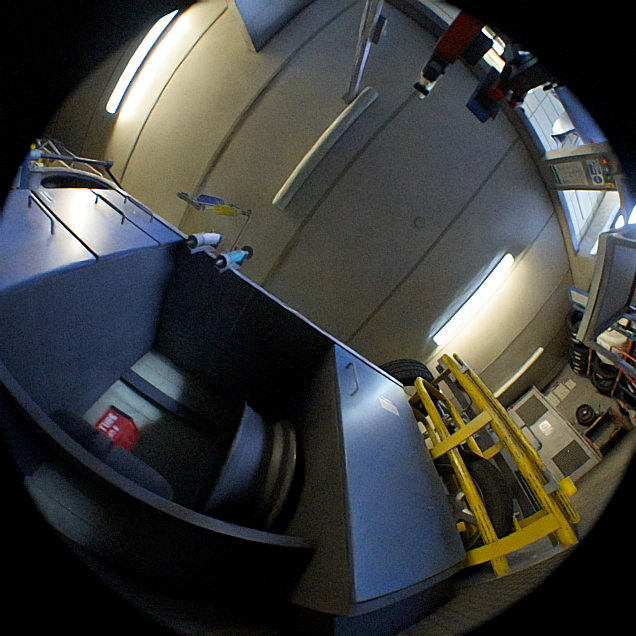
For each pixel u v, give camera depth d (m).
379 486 0.357
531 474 0.317
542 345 2.449
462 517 0.537
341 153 1.440
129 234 0.404
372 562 0.198
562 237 1.571
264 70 1.001
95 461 0.147
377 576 0.177
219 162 1.434
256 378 0.911
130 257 0.388
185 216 1.650
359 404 0.578
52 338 0.215
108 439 0.218
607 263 0.423
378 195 1.614
